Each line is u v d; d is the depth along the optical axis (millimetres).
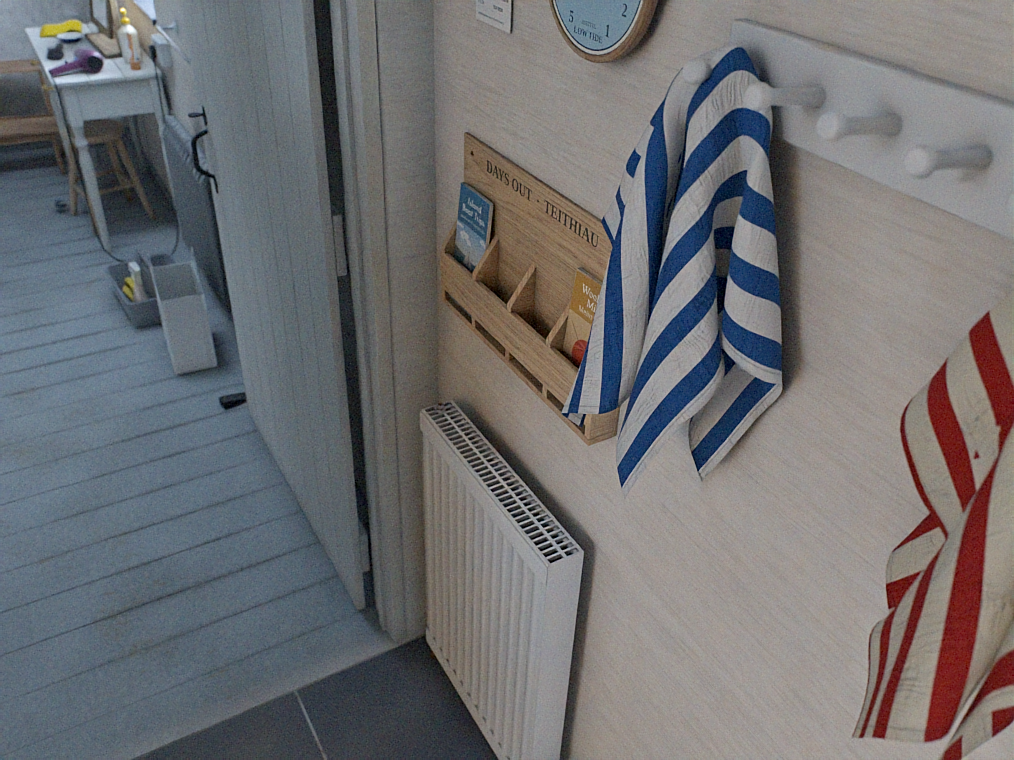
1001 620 595
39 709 1987
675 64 942
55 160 4680
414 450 1870
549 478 1473
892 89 704
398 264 1606
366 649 2156
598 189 1128
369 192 1501
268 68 1665
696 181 805
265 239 2054
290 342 2110
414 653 2153
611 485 1299
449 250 1486
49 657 2102
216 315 3432
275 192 1862
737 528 1061
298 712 2006
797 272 869
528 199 1273
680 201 821
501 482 1487
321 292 1755
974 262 702
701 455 1008
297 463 2424
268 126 1773
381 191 1511
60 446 2746
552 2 1056
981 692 613
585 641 1518
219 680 2068
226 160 2196
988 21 642
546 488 1493
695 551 1153
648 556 1260
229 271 2552
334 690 2058
